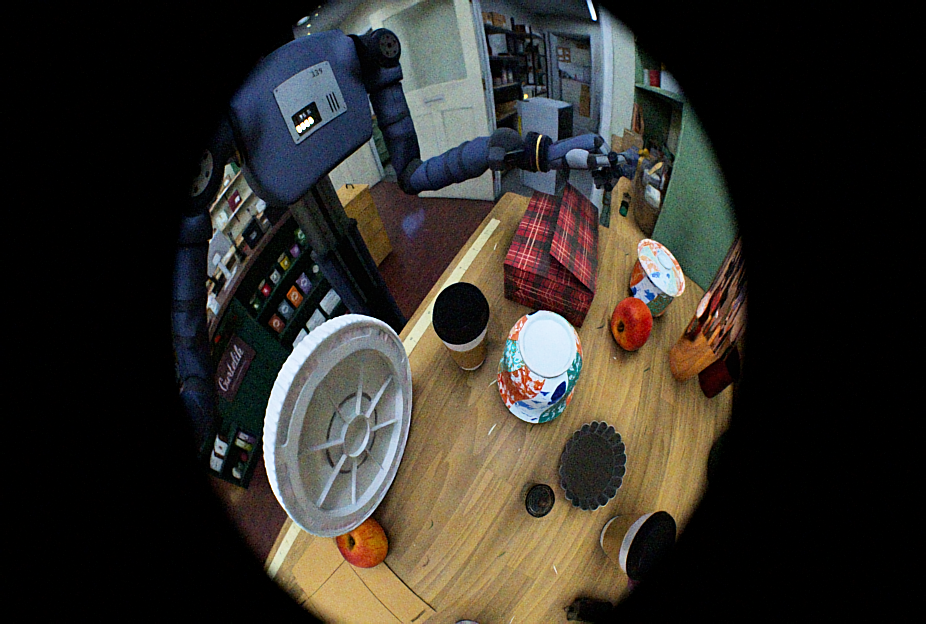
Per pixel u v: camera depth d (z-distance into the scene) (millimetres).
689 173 207
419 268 1777
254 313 1008
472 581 155
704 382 168
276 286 1073
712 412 144
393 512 215
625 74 595
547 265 282
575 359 196
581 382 260
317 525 106
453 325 217
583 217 299
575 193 322
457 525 200
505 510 201
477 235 449
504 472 226
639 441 192
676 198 274
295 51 125
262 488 922
